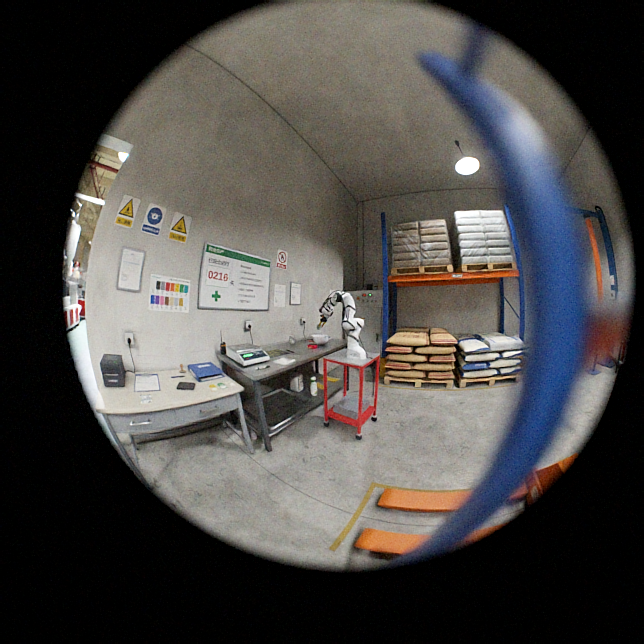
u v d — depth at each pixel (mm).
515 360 1795
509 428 54
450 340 2366
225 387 925
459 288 3655
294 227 2585
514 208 77
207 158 1153
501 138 62
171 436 552
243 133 1489
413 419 1582
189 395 648
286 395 1845
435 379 2385
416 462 883
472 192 3660
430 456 917
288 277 2453
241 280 1714
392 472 812
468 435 1036
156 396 443
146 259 746
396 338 2790
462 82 71
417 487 595
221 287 1477
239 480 520
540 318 56
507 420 62
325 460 982
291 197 2497
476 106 69
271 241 2158
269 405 1537
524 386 57
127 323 538
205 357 1216
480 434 976
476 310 3401
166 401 465
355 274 4768
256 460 809
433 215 4114
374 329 3610
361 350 1646
